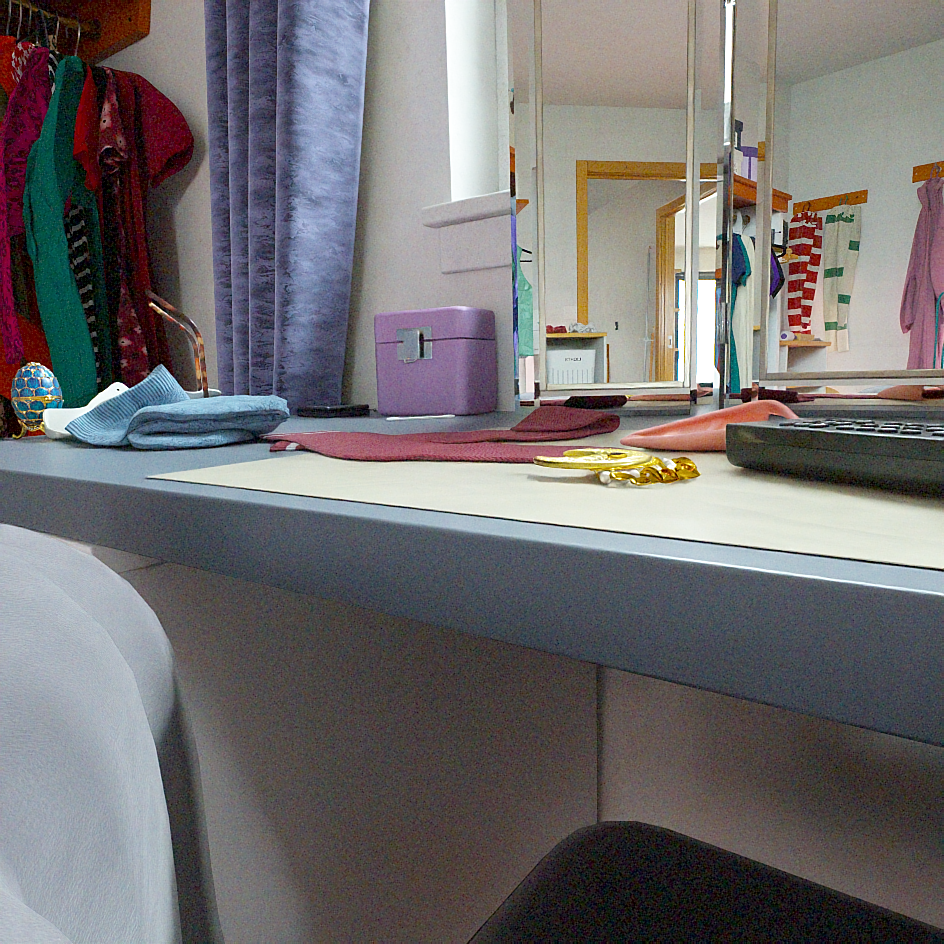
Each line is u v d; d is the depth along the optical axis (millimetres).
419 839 595
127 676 200
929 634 147
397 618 556
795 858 768
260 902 462
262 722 455
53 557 228
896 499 240
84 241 1125
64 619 188
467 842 654
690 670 179
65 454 495
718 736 802
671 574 179
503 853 707
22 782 138
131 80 1190
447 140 916
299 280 898
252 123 878
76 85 1093
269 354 937
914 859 699
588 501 255
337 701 508
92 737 162
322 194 899
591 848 513
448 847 630
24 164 1036
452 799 631
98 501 352
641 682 851
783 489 268
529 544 204
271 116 871
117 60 1332
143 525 330
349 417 852
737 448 312
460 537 218
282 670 466
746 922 434
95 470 397
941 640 146
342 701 512
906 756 691
